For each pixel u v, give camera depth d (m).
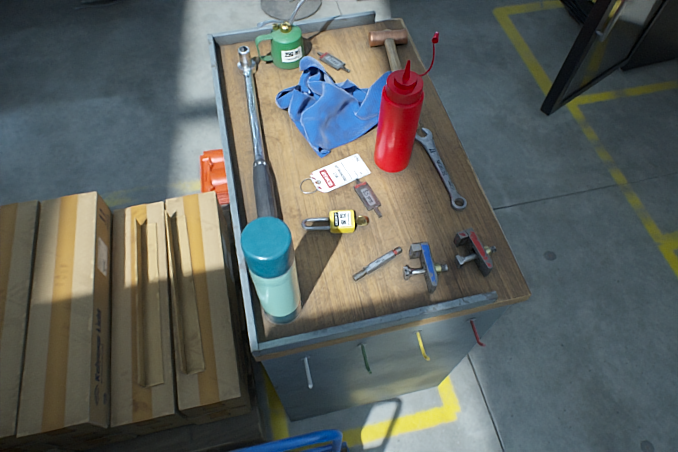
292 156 0.956
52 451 1.254
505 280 0.822
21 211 1.372
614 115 2.232
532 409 1.558
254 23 2.546
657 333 1.693
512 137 2.154
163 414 1.197
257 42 1.029
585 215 1.945
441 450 1.493
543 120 2.209
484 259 0.807
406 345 0.943
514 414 1.549
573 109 2.248
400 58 1.107
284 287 0.659
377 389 1.271
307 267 0.831
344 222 0.856
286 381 0.971
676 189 2.017
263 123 1.000
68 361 1.153
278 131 0.989
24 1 2.631
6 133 2.138
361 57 1.107
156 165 2.053
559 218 1.936
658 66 2.409
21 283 1.257
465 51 2.448
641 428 1.531
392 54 1.078
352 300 0.801
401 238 0.863
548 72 2.376
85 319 1.208
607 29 1.699
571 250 1.861
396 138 0.847
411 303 0.799
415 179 0.930
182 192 1.982
